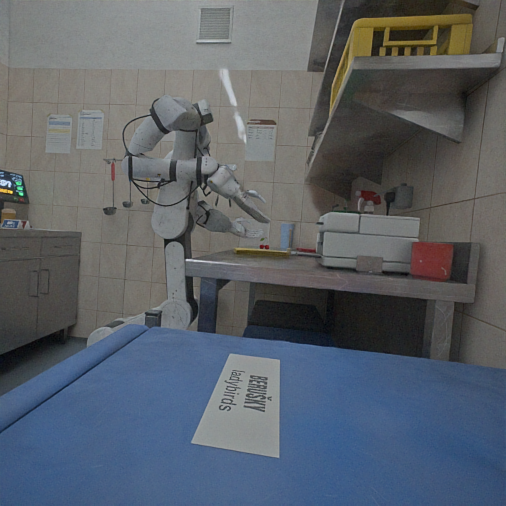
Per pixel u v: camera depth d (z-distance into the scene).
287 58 2.235
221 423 0.284
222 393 0.337
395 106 0.811
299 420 0.298
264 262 0.849
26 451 0.235
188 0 2.321
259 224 2.292
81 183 2.475
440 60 0.691
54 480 0.210
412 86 0.773
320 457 0.250
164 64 2.360
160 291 2.410
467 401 0.364
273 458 0.245
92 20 2.428
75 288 2.452
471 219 0.732
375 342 1.339
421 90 0.790
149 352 0.435
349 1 0.942
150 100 2.378
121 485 0.209
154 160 1.286
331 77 1.378
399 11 0.970
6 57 2.511
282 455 0.249
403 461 0.254
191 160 1.304
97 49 2.429
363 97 0.821
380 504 0.211
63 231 2.261
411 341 0.993
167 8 2.344
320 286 0.721
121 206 2.434
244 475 0.225
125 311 2.454
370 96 0.818
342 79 0.944
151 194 2.398
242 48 2.277
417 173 1.049
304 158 2.235
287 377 0.389
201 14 2.300
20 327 1.950
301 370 0.413
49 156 2.506
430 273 0.686
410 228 0.766
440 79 0.734
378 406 0.336
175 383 0.353
